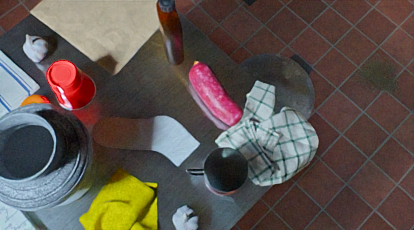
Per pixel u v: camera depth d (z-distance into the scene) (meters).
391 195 1.786
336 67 1.970
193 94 0.970
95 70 0.988
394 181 1.806
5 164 0.818
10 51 1.004
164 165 0.919
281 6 2.070
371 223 1.750
